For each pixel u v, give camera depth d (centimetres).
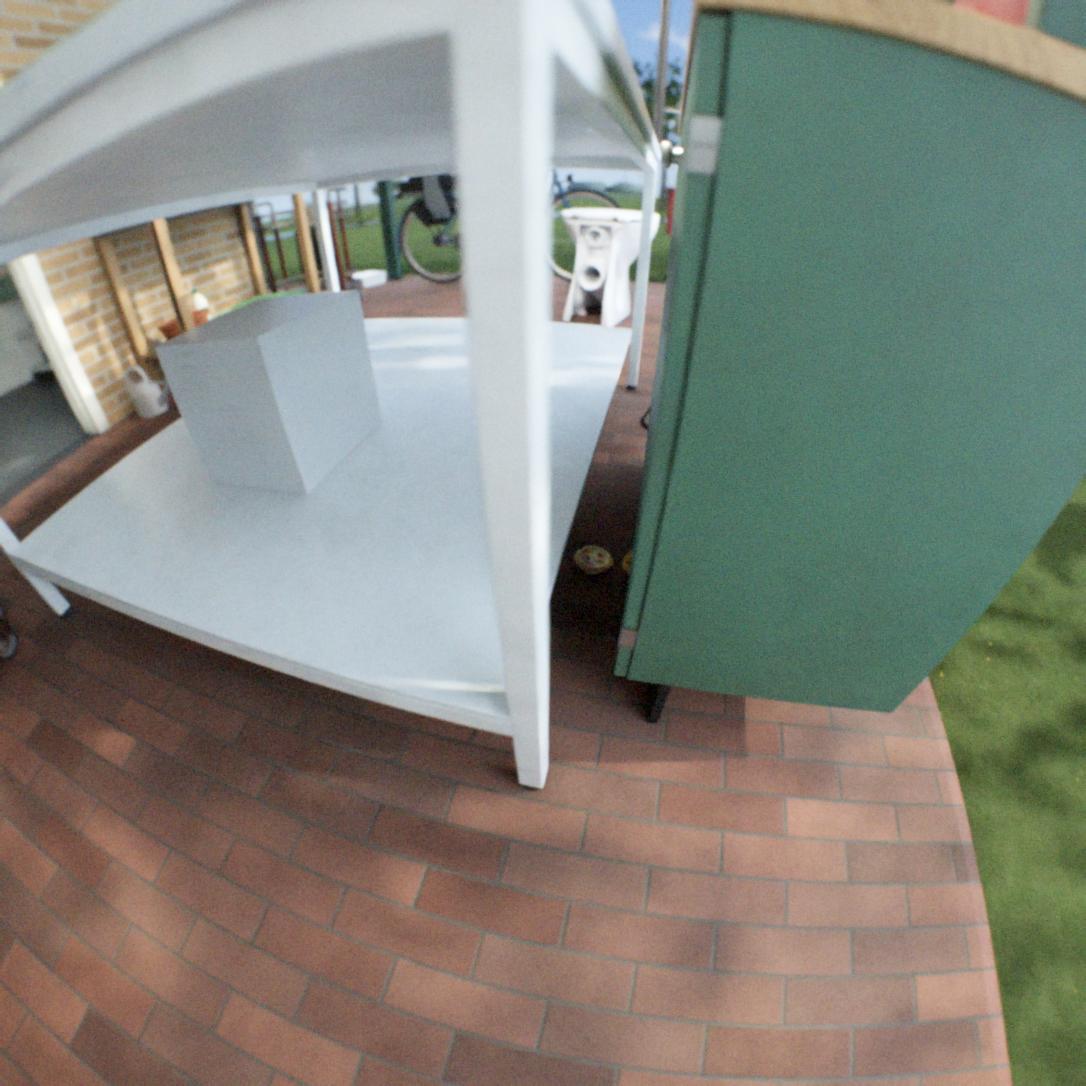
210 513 77.2
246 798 61.1
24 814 51.1
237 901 49.6
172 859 52.1
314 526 74.1
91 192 41.1
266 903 50.1
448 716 53.6
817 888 52.8
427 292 311.7
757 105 21.7
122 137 16.6
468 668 54.8
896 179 22.2
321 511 77.2
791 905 51.5
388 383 119.2
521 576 34.2
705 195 26.8
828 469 38.5
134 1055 31.7
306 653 55.4
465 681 53.5
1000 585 41.1
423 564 67.7
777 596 49.9
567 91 24.4
